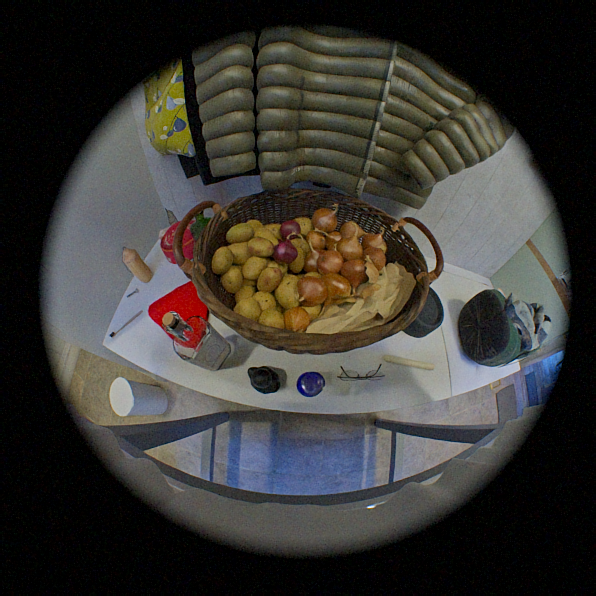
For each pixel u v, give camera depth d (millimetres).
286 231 453
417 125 250
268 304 368
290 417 707
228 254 362
